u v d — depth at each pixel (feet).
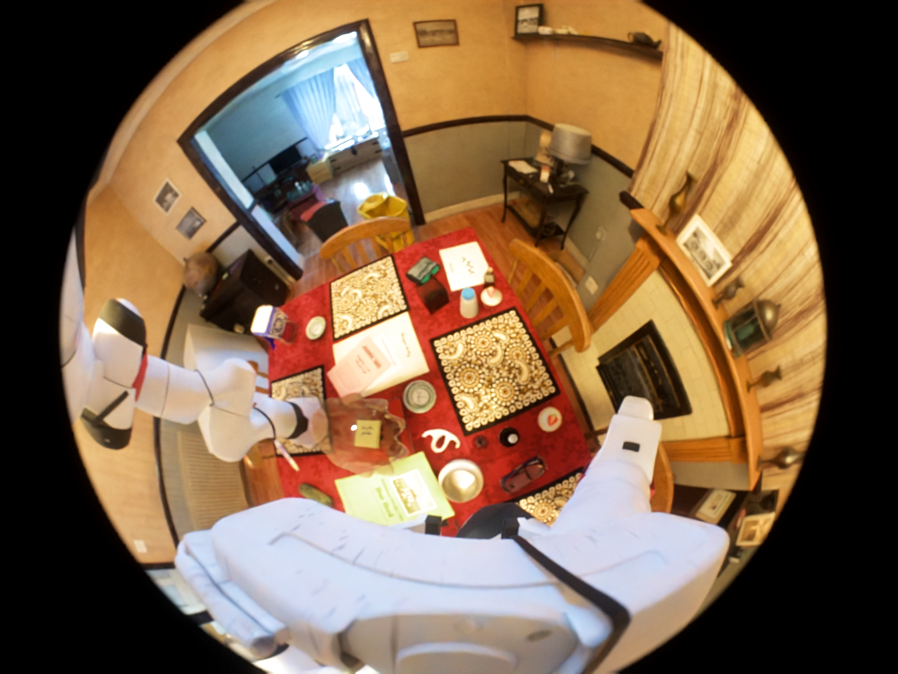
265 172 9.536
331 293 2.819
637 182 1.693
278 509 0.193
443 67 2.495
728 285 0.824
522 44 1.803
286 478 1.820
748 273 0.579
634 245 2.293
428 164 4.960
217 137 4.920
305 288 6.451
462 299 2.155
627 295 2.700
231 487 2.973
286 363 2.479
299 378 2.343
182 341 3.304
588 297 3.954
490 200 6.613
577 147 2.620
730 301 0.925
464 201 6.457
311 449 1.952
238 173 8.249
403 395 2.114
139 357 0.298
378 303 2.610
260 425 1.244
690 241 1.261
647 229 1.624
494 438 1.822
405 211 5.341
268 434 1.316
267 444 4.362
